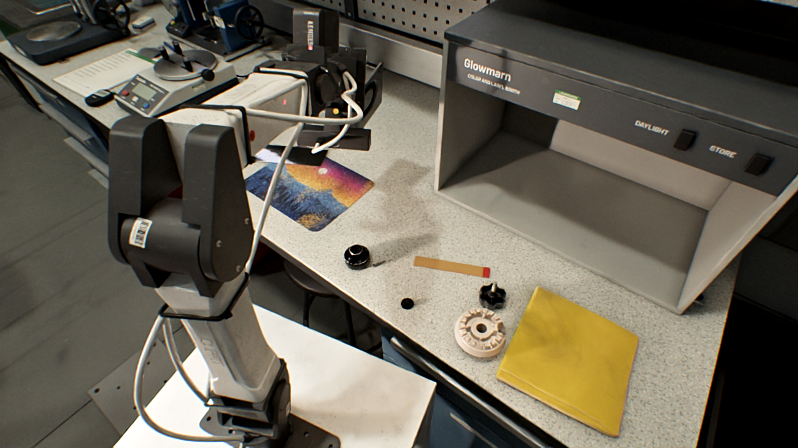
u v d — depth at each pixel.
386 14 1.225
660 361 0.676
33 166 2.431
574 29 0.689
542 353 0.664
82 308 1.766
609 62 0.606
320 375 0.640
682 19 0.720
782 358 1.092
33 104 2.799
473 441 0.921
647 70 0.589
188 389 0.625
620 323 0.725
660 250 0.823
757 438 1.190
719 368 0.952
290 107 0.447
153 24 1.625
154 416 0.598
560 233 0.855
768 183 0.525
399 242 0.854
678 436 0.598
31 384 1.540
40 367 1.585
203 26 1.547
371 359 0.658
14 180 2.344
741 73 0.584
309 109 0.481
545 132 1.034
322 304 1.781
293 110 0.453
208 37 1.500
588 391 0.620
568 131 0.993
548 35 0.672
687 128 0.546
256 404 0.464
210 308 0.355
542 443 0.643
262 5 1.465
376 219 0.899
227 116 0.339
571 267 0.809
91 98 1.213
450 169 0.947
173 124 0.322
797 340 1.038
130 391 1.519
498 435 0.808
